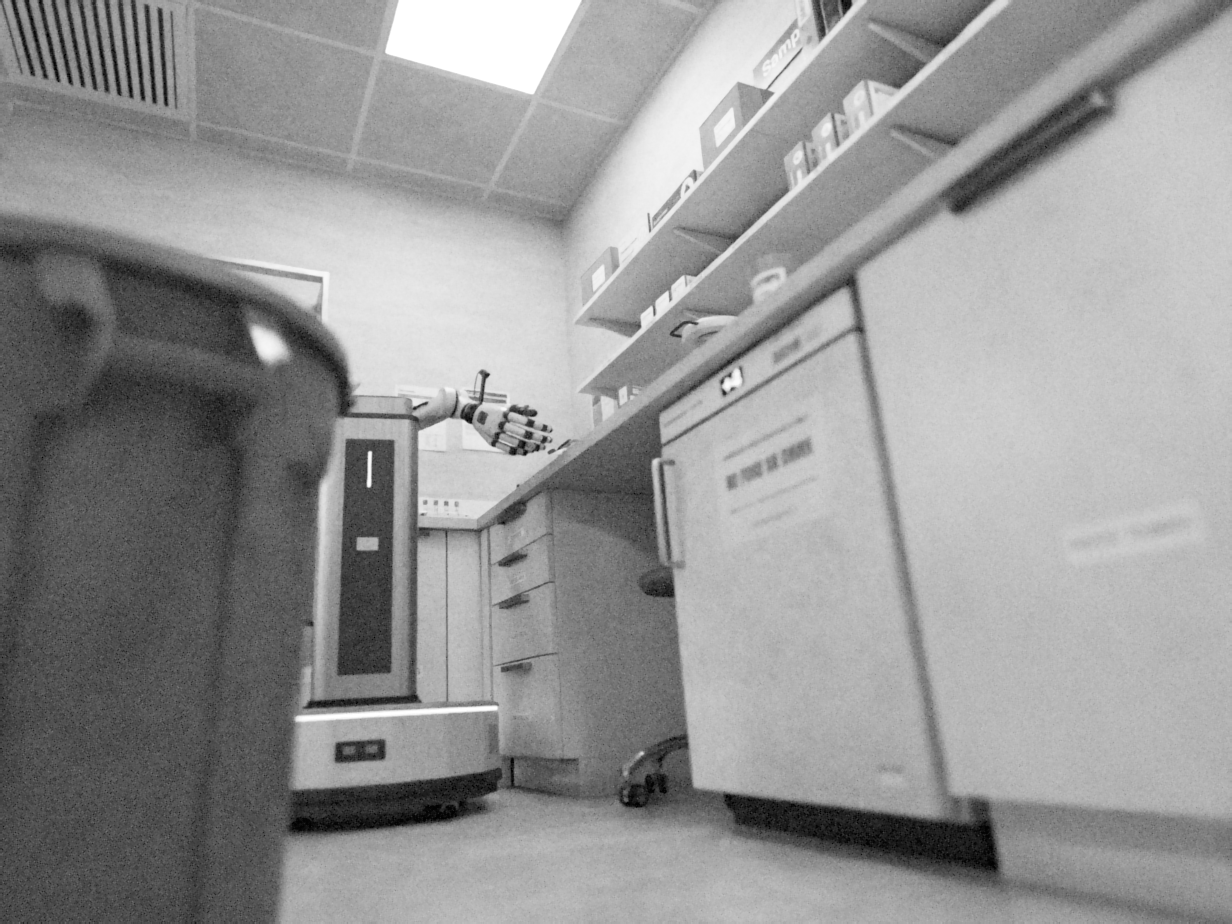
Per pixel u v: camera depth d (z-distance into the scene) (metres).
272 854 0.807
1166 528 0.747
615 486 2.247
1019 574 0.881
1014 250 0.917
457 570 2.633
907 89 1.547
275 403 0.851
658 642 2.219
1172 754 0.728
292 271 3.021
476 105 3.179
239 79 2.985
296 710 0.891
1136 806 0.753
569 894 0.979
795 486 1.243
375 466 1.938
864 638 1.088
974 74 1.507
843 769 1.106
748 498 1.353
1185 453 0.737
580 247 3.702
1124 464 0.787
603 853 1.236
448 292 3.568
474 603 2.623
